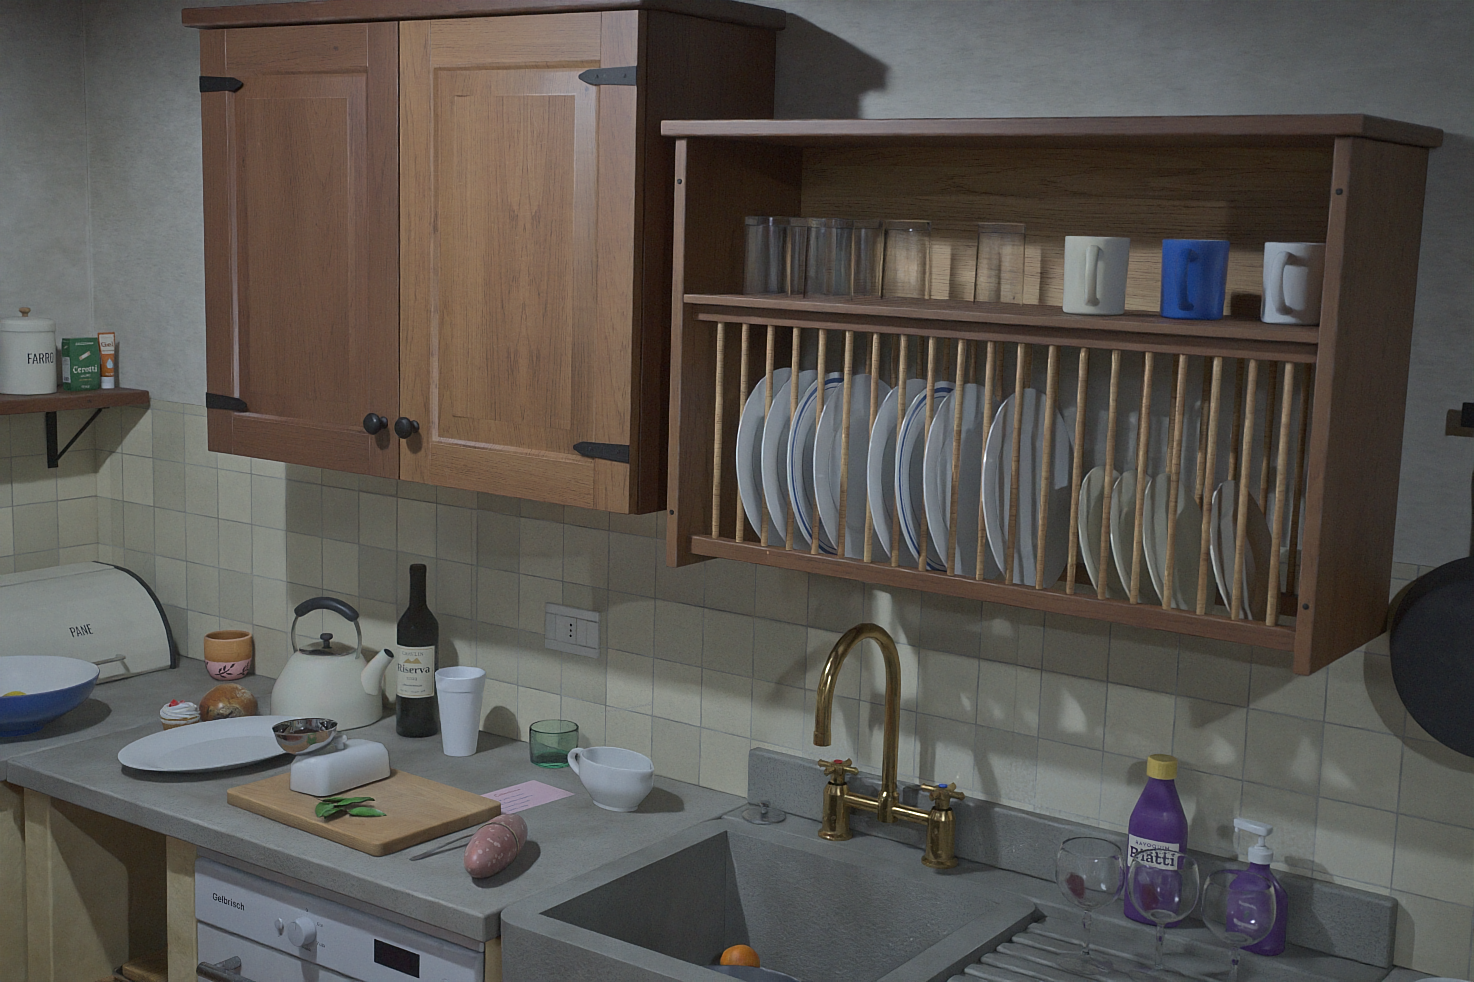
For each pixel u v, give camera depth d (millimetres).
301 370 2923
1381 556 2231
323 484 3410
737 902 2759
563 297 2587
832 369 2738
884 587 2715
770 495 2464
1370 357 2101
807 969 2694
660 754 3004
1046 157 2476
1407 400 2255
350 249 2830
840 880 2646
